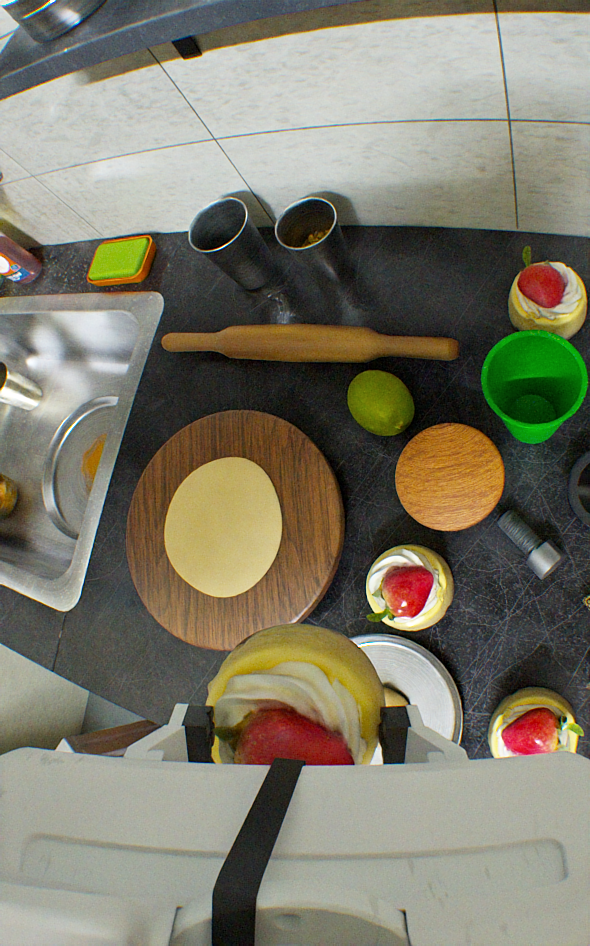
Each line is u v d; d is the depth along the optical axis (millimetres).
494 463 455
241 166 569
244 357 619
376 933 101
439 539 520
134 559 599
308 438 555
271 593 533
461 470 458
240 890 101
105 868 122
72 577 671
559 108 377
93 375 988
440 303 570
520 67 350
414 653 504
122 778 154
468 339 550
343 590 544
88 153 586
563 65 334
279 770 158
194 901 107
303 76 420
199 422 605
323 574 518
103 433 944
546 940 96
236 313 664
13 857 118
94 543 671
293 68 412
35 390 1012
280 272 654
